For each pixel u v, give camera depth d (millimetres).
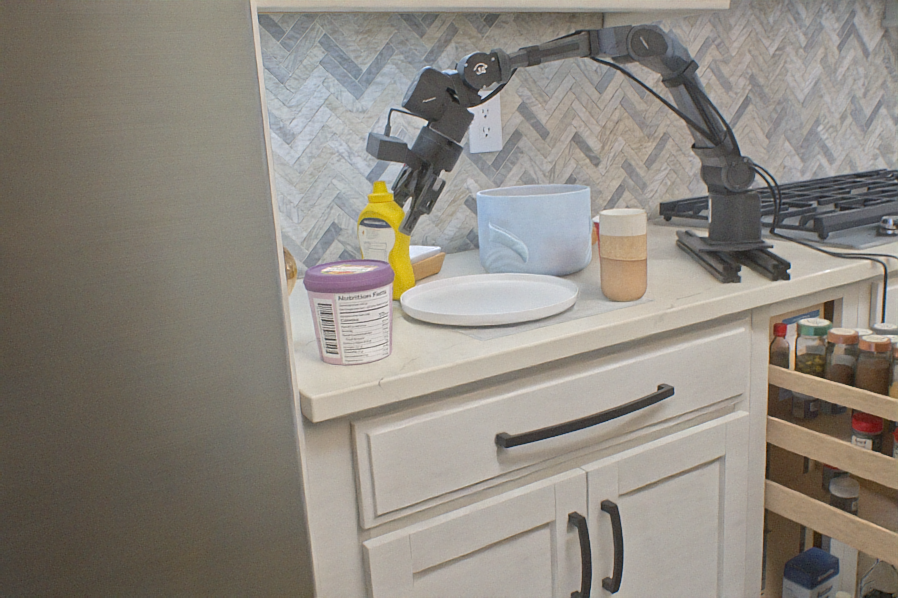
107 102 671
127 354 712
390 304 1037
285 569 827
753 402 1380
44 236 663
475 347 1060
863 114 2382
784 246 1587
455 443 1049
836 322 1485
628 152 1940
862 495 1446
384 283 1011
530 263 1414
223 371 759
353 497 1009
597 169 1899
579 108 1843
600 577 1229
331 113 1546
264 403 786
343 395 933
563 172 1850
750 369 1363
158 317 721
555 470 1174
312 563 844
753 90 2125
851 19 2285
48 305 673
